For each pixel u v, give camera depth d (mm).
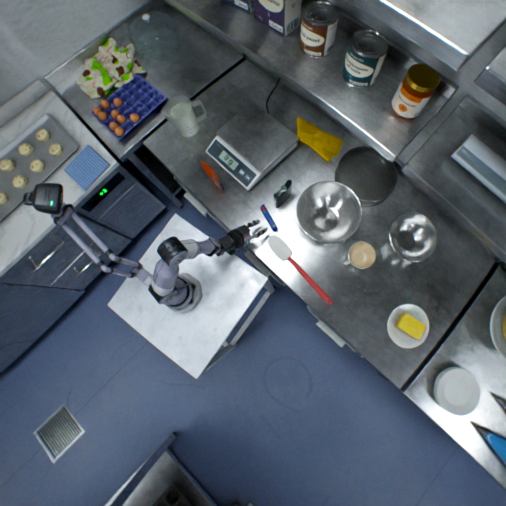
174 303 947
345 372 1863
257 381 1858
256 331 1942
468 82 715
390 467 1701
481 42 411
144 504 1490
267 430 1776
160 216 2155
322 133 1285
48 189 726
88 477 1711
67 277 1610
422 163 728
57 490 1699
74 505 1678
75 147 1304
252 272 1124
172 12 1523
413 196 1213
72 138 1320
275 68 816
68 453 1746
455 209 699
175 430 1779
